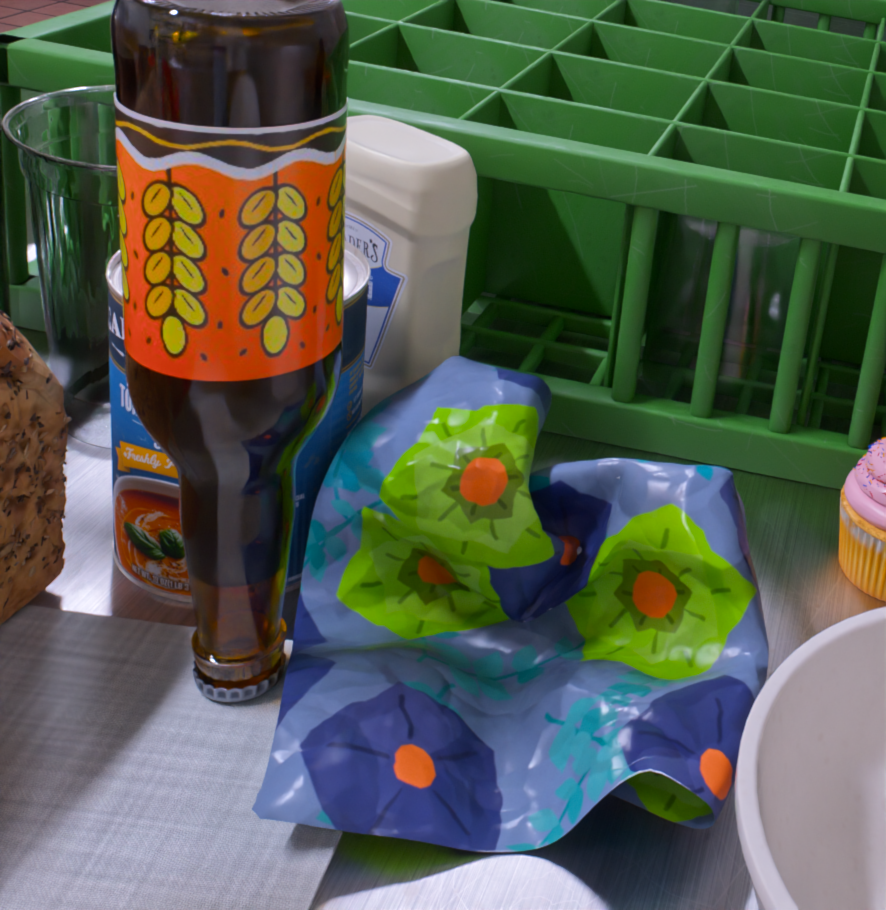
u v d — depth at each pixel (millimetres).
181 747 403
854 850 383
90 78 577
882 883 381
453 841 385
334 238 378
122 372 447
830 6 1022
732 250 576
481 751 420
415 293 521
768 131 764
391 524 460
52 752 393
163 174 344
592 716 415
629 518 459
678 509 459
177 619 458
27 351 422
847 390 700
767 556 549
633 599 470
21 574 440
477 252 685
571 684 434
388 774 389
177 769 395
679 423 603
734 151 671
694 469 473
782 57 845
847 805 391
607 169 566
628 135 674
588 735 409
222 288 355
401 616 473
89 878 356
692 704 420
